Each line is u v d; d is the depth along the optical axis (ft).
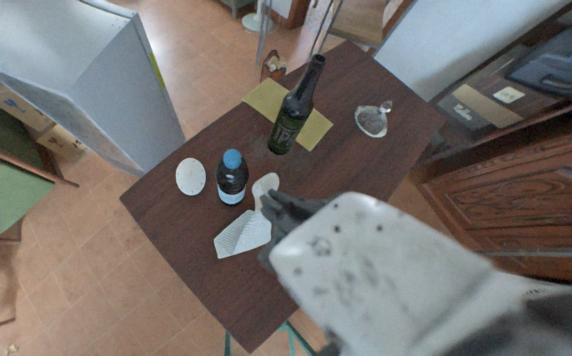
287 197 0.562
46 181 3.251
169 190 1.272
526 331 0.179
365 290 0.266
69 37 1.558
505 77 2.445
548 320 0.169
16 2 1.611
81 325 3.557
